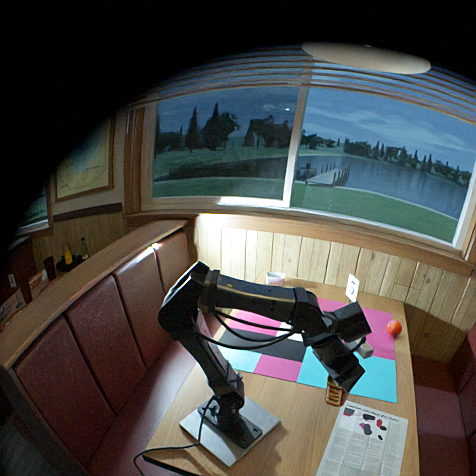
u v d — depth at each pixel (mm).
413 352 1684
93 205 1240
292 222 1264
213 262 1484
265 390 912
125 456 948
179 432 753
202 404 811
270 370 975
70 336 740
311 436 814
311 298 570
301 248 1379
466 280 1328
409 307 1498
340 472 744
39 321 592
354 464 766
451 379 1542
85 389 844
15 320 579
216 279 490
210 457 717
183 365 1342
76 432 797
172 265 1300
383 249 1303
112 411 1016
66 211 1250
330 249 1363
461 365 1477
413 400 967
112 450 950
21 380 534
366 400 939
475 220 1116
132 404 1127
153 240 1072
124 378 1080
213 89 766
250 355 1013
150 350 1252
